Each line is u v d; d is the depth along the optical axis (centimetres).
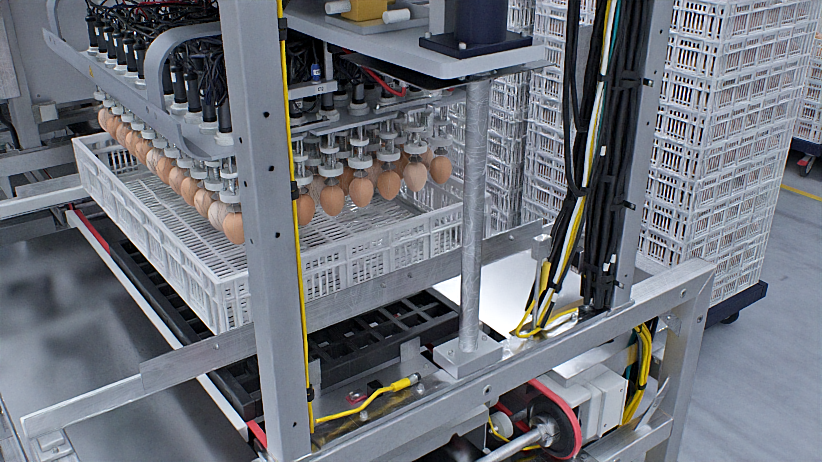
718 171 268.0
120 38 151.7
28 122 200.5
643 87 117.0
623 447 155.7
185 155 138.6
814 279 362.2
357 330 161.2
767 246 390.9
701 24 247.4
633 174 123.5
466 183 107.0
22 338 159.2
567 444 145.7
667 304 144.1
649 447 161.6
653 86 118.1
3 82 178.8
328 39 109.6
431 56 95.5
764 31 251.8
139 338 159.2
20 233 214.6
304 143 136.9
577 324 130.3
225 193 124.1
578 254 131.8
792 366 303.4
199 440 132.5
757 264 311.3
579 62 121.5
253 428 137.4
